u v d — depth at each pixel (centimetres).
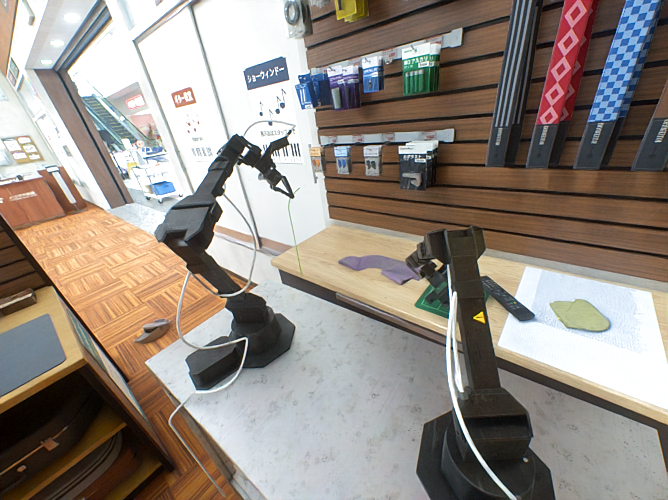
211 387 67.8
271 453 53.0
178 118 212.2
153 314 241.7
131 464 119.1
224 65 155.3
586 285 81.9
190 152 225.1
